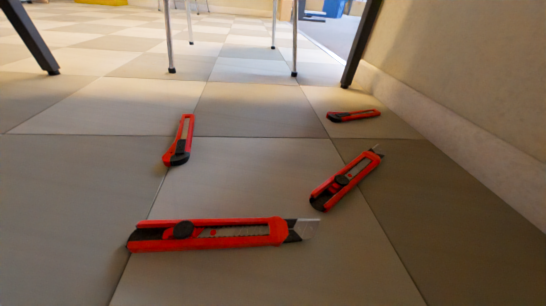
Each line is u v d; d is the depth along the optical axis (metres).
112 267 0.189
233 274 0.193
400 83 0.509
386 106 0.552
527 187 0.276
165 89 0.524
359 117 0.468
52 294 0.169
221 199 0.261
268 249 0.215
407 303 0.185
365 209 0.267
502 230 0.258
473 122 0.353
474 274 0.211
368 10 0.497
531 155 0.281
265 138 0.382
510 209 0.288
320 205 0.262
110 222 0.224
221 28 1.457
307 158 0.344
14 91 0.447
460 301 0.190
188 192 0.266
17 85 0.471
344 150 0.371
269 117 0.448
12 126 0.346
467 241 0.242
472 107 0.354
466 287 0.200
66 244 0.202
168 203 0.250
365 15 0.509
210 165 0.310
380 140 0.409
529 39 0.283
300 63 0.847
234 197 0.265
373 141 0.404
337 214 0.257
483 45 0.338
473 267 0.217
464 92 0.367
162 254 0.202
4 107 0.392
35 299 0.166
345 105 0.536
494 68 0.323
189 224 0.208
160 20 1.525
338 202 0.273
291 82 0.646
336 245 0.224
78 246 0.201
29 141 0.320
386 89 0.552
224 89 0.555
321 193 0.270
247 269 0.197
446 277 0.206
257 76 0.666
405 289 0.195
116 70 0.602
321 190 0.271
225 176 0.294
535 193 0.268
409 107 0.475
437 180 0.325
